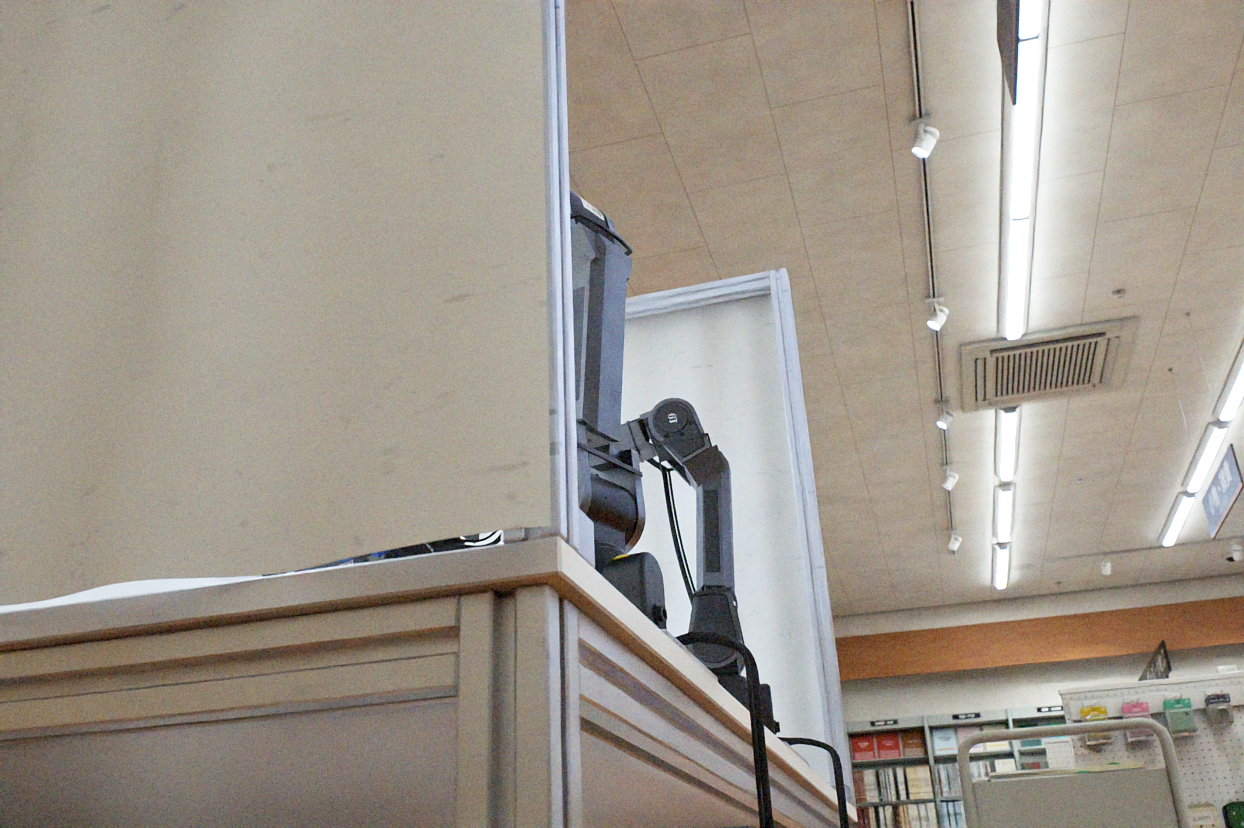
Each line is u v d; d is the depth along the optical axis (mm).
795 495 1837
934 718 11493
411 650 555
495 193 610
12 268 705
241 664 580
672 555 1905
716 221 5439
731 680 1290
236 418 611
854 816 1608
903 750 11570
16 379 667
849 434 7771
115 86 757
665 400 1443
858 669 11760
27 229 716
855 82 4600
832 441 7870
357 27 716
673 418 1428
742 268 5823
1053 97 4720
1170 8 4278
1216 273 6021
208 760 962
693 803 1360
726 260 5750
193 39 744
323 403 604
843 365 6839
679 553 1447
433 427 563
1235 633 10879
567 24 4263
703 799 951
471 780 509
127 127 738
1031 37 4312
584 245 965
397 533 546
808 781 1219
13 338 680
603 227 988
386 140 664
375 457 571
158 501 592
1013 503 9050
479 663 530
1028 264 5835
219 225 665
